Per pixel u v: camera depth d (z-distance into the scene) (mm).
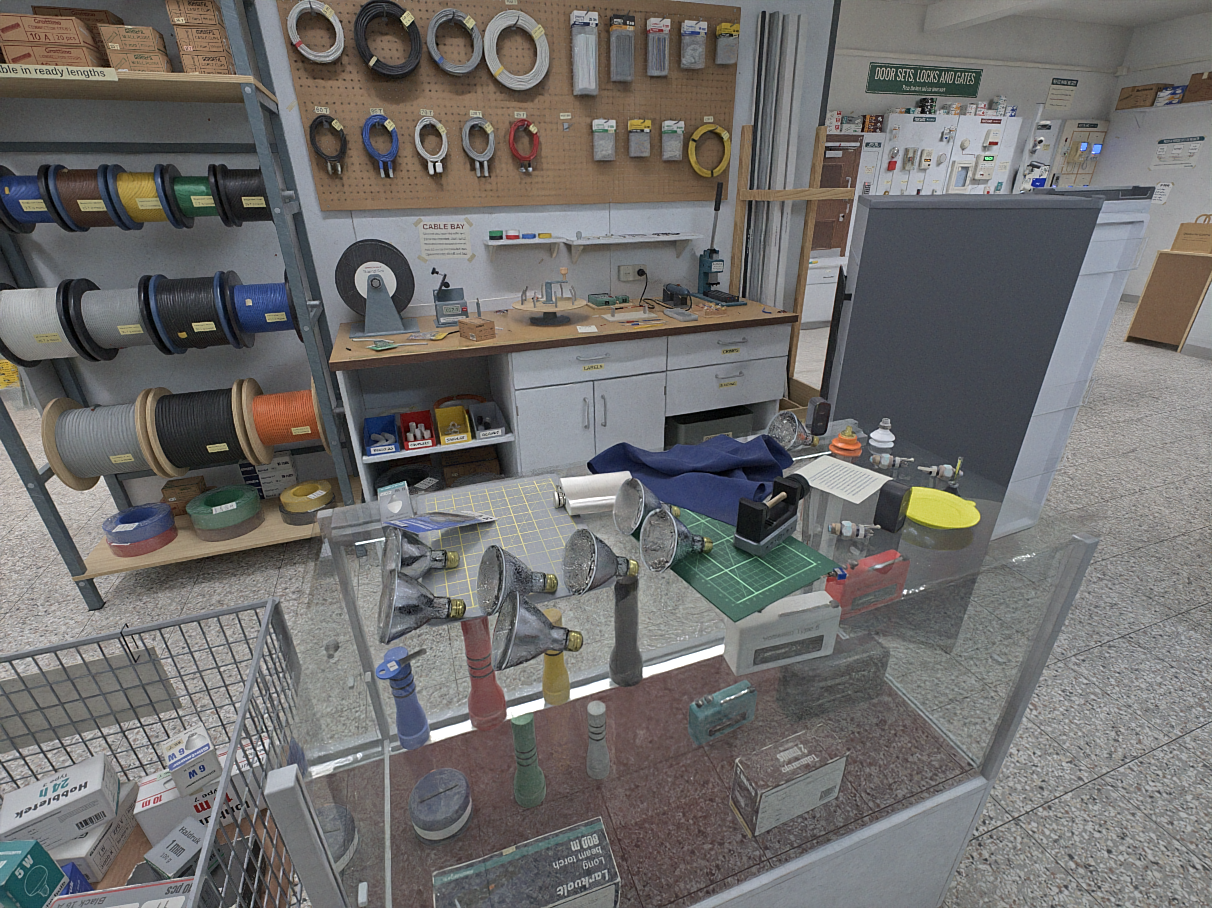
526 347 2070
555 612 768
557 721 1066
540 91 2296
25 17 1483
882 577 952
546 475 911
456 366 2629
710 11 2393
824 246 5939
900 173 5926
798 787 860
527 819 902
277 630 886
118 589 2162
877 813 902
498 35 2172
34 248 1980
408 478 2443
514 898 724
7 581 2216
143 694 870
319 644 1885
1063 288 1317
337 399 2480
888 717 1063
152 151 1954
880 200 1363
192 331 1902
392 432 2293
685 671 1170
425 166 2264
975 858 1263
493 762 992
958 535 1636
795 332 3183
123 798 837
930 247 1369
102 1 1799
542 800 928
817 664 1027
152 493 2423
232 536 2185
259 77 2002
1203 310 4632
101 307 1817
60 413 1965
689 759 991
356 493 2503
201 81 1588
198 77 1580
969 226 1327
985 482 1551
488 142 2305
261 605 865
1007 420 1470
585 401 2266
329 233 2263
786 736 1030
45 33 1506
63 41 1523
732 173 2734
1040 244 1297
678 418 2925
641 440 2433
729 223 2832
